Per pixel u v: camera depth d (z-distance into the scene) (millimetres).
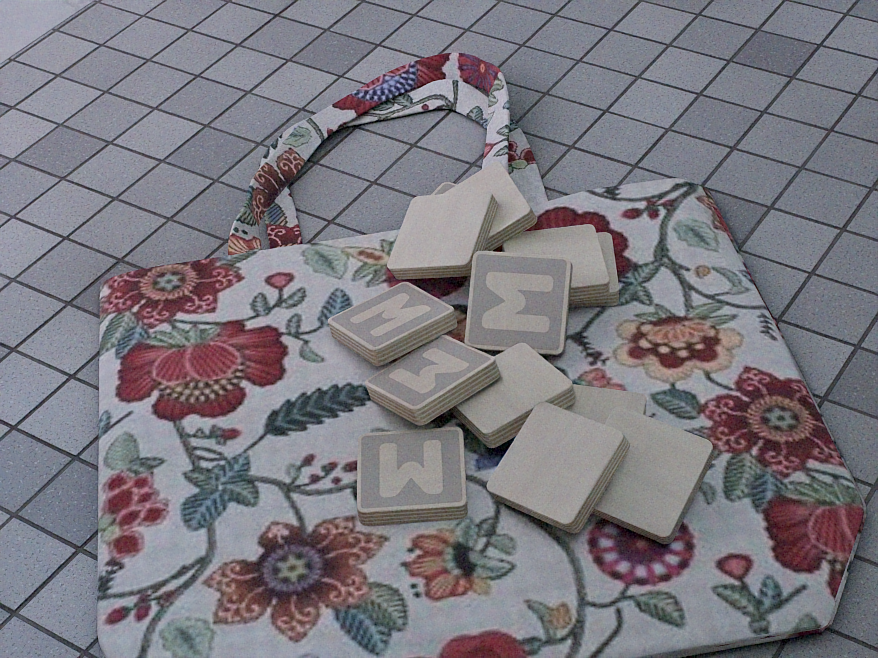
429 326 936
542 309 938
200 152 1165
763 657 792
